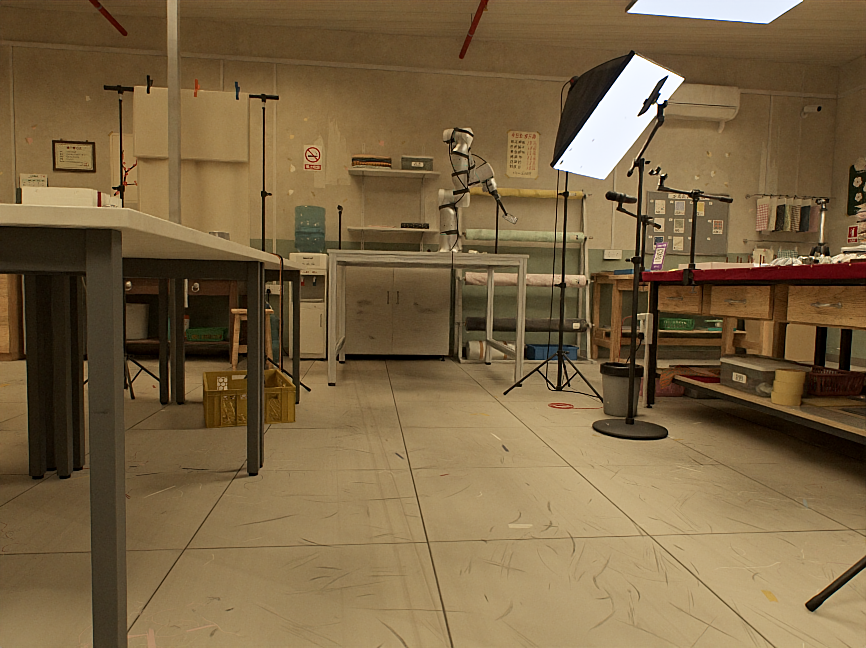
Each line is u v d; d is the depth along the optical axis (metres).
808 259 2.055
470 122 5.311
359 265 4.799
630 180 5.521
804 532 1.613
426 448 2.364
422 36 5.210
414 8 4.688
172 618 1.135
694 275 2.698
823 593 1.214
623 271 3.736
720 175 5.620
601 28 4.974
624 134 3.365
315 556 1.407
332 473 2.027
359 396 3.433
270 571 1.329
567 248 5.497
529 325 5.144
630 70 2.967
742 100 5.593
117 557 0.859
